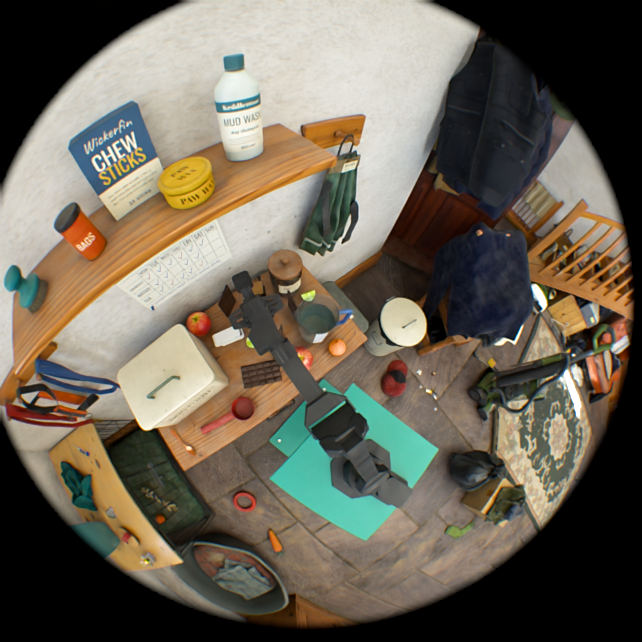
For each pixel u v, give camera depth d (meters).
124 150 0.204
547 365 0.848
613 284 0.927
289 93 0.348
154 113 0.235
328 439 0.374
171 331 0.546
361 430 0.367
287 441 1.287
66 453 0.581
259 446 1.275
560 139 0.440
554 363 0.796
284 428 1.320
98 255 0.241
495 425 1.311
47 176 0.165
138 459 1.075
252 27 0.185
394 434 0.679
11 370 0.246
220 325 0.740
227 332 0.699
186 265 0.564
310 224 0.728
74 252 0.246
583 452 1.016
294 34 0.227
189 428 0.598
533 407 1.372
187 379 0.501
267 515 1.077
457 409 1.406
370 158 0.695
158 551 0.471
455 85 0.490
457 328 1.092
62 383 0.391
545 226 1.902
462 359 1.567
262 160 0.332
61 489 0.455
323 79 0.351
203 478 1.145
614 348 1.075
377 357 1.551
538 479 1.043
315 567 0.897
